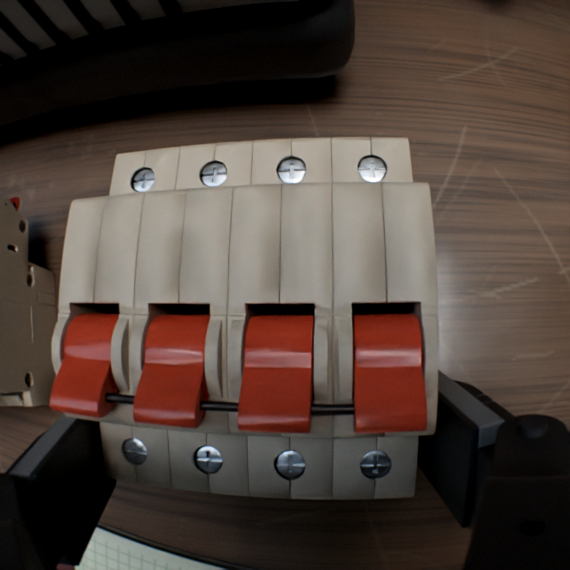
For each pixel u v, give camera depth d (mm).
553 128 142
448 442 76
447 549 125
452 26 151
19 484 60
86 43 110
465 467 68
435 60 149
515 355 132
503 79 146
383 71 150
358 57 152
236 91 154
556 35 147
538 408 129
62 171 158
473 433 66
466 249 139
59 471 69
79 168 157
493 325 134
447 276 138
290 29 107
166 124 155
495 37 149
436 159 144
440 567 124
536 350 132
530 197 139
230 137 152
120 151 156
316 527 130
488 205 140
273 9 104
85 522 73
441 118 146
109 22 95
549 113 142
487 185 141
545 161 140
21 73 113
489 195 140
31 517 55
